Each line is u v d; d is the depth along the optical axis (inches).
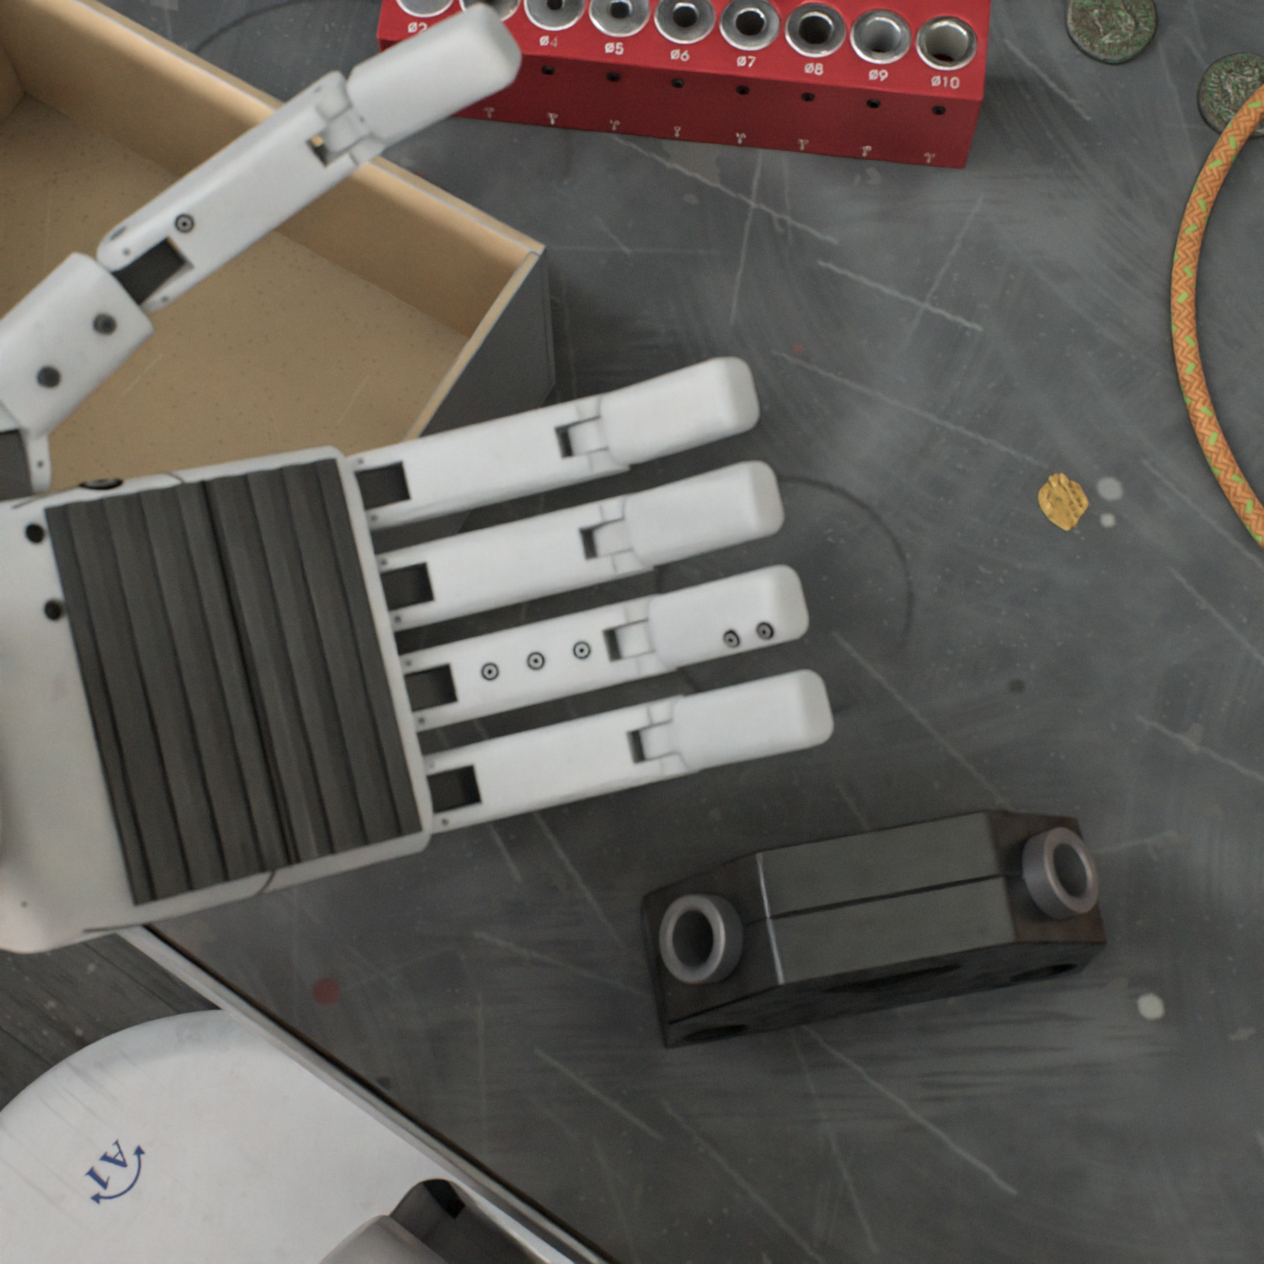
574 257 25.06
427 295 24.18
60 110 25.33
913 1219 22.22
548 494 24.30
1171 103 25.59
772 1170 22.35
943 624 23.90
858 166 25.37
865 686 23.71
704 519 18.58
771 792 23.40
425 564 19.55
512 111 25.27
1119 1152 22.40
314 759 18.25
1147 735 23.57
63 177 25.16
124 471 24.20
